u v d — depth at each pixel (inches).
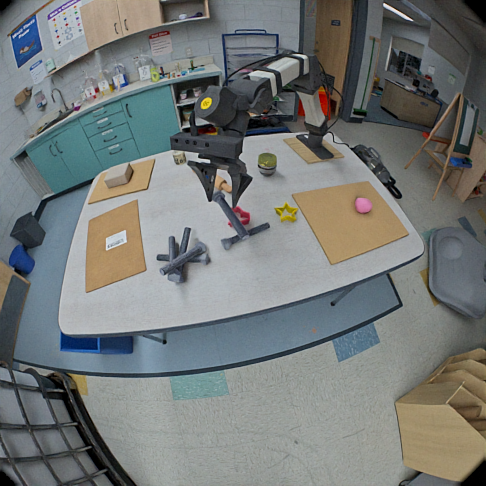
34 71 34.54
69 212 67.03
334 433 26.59
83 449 17.27
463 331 31.80
